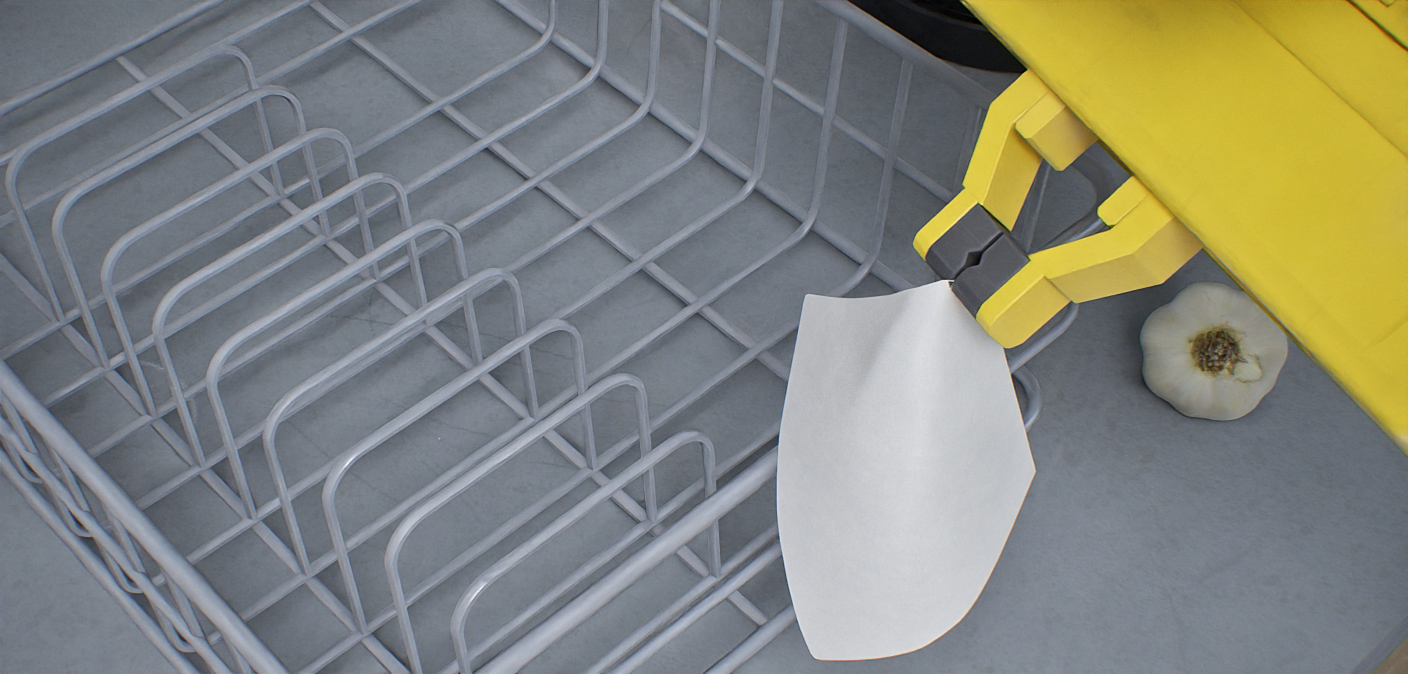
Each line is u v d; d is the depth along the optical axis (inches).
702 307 27.61
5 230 29.90
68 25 33.20
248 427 27.27
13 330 28.51
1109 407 27.45
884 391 17.92
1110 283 16.69
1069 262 16.41
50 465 26.83
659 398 27.59
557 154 31.00
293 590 25.43
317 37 32.96
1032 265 16.60
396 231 29.85
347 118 31.59
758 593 25.37
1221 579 25.49
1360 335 14.63
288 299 28.91
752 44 32.80
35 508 25.21
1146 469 26.71
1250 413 27.37
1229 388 26.49
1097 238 16.32
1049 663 24.64
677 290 27.91
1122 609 25.18
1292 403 27.49
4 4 33.59
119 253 24.36
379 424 27.29
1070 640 24.87
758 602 25.27
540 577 25.55
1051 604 25.24
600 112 31.66
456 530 26.06
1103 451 26.92
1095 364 27.99
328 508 22.20
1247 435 27.10
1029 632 24.95
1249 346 26.47
